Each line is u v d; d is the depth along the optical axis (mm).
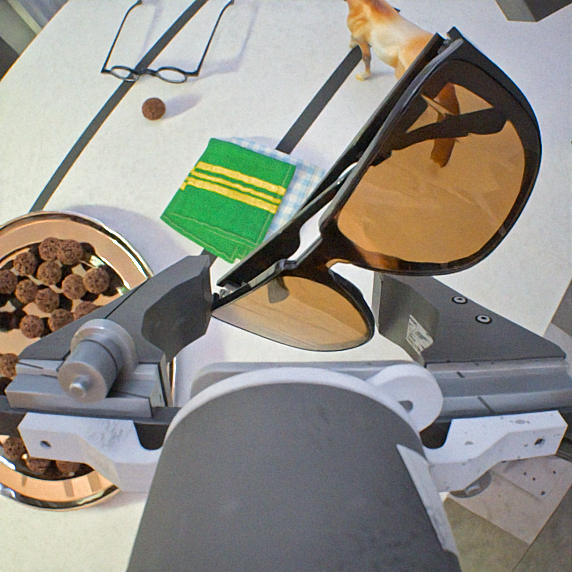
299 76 506
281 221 473
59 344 117
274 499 56
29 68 545
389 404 83
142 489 93
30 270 479
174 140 506
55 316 457
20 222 486
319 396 76
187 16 533
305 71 506
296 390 77
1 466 454
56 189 510
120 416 104
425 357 114
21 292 463
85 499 438
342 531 51
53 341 119
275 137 496
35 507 433
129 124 514
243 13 526
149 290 151
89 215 501
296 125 496
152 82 521
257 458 63
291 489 57
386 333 171
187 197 484
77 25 549
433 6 509
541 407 105
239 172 479
